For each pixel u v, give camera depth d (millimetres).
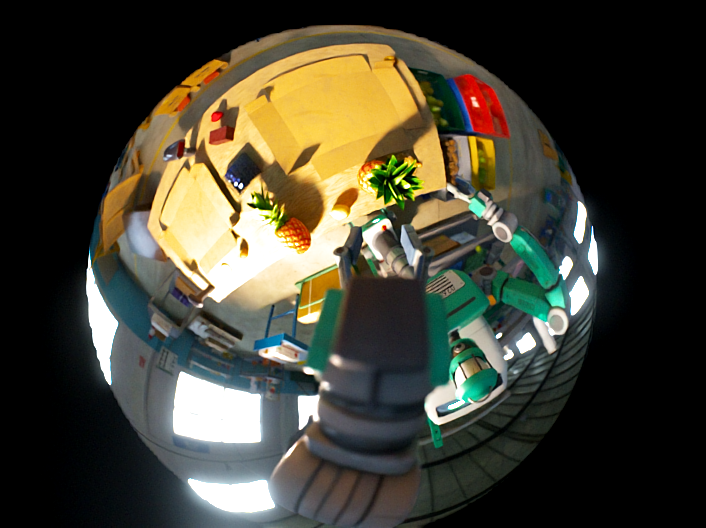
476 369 189
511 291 225
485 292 362
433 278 485
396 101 161
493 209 188
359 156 309
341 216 418
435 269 1031
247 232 438
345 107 191
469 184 237
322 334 63
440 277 459
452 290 397
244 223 410
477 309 305
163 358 1103
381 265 1354
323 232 501
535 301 122
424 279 90
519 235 138
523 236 127
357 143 284
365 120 228
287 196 383
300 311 1316
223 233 406
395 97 148
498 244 807
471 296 339
